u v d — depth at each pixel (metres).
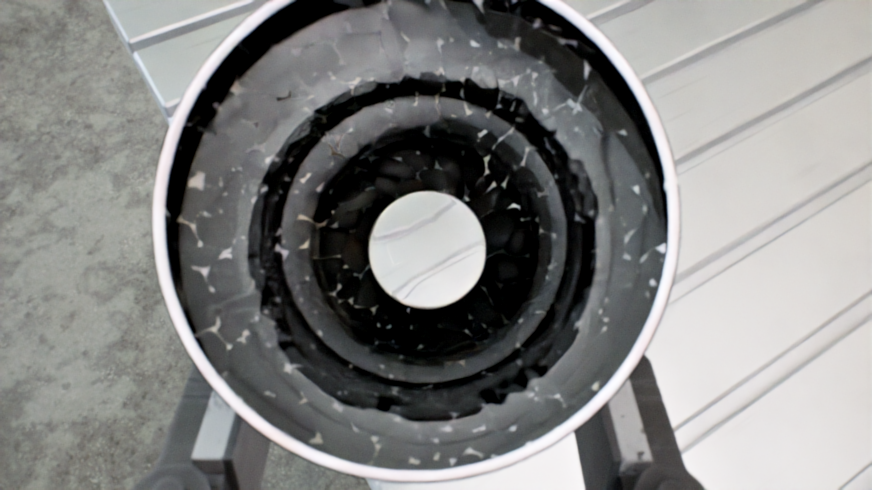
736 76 0.417
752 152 0.387
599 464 0.125
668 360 0.319
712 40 0.432
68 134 1.281
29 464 0.979
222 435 0.118
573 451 0.295
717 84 0.413
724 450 0.299
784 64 0.425
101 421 1.016
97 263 1.148
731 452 0.298
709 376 0.316
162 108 0.391
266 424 0.094
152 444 1.003
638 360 0.096
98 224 1.186
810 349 0.339
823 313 0.337
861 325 0.335
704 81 0.413
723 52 0.445
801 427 0.306
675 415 0.306
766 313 0.335
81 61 1.376
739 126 0.399
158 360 1.068
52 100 1.321
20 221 1.180
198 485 0.109
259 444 0.133
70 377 1.047
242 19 0.417
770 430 0.305
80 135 1.282
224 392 0.094
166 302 0.095
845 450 0.302
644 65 0.417
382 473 0.094
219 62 0.097
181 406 0.128
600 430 0.125
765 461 0.297
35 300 1.108
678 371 0.316
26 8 1.443
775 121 0.416
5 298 1.106
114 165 1.252
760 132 0.395
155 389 1.045
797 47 0.434
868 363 0.324
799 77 0.420
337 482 0.991
